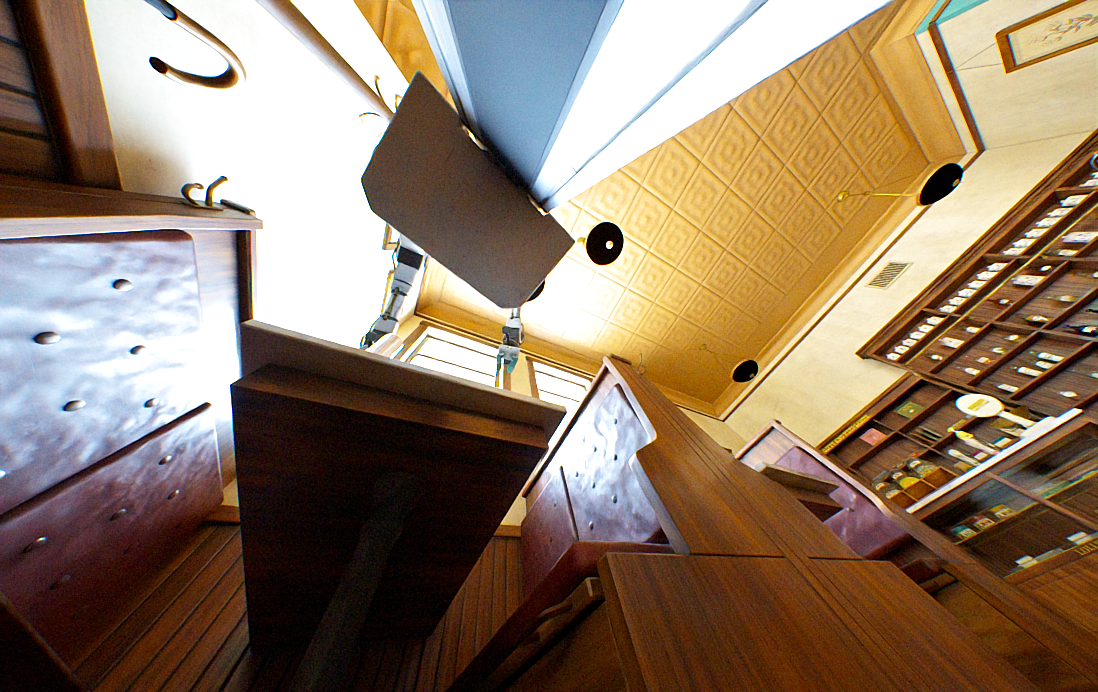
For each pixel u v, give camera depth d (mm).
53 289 385
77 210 375
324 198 1019
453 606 965
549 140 218
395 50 2195
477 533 605
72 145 419
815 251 3964
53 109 396
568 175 268
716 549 363
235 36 584
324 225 1072
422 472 471
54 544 490
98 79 420
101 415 490
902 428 3040
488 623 968
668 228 3378
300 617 647
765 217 3540
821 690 256
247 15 591
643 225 3299
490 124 314
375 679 752
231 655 683
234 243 673
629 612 238
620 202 3114
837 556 500
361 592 326
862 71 2896
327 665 269
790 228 3696
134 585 708
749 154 3108
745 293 4115
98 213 390
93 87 418
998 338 2764
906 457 3048
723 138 2974
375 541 376
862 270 4001
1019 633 657
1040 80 2544
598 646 251
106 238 419
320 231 1061
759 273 3977
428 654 837
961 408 1943
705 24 79
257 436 372
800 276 4141
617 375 946
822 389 3966
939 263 3324
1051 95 2599
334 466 426
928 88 2978
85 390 457
